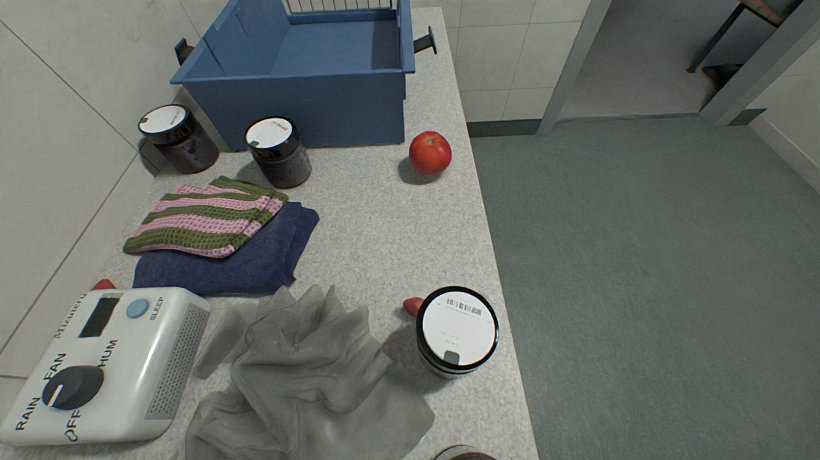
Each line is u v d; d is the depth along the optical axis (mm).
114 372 249
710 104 1739
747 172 1538
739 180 1511
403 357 308
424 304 256
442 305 255
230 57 493
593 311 1171
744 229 1352
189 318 298
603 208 1444
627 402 1000
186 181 459
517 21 1252
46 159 328
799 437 934
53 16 341
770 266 1250
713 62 2110
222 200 389
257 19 589
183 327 290
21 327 302
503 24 1260
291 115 435
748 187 1484
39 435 228
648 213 1419
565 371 1057
